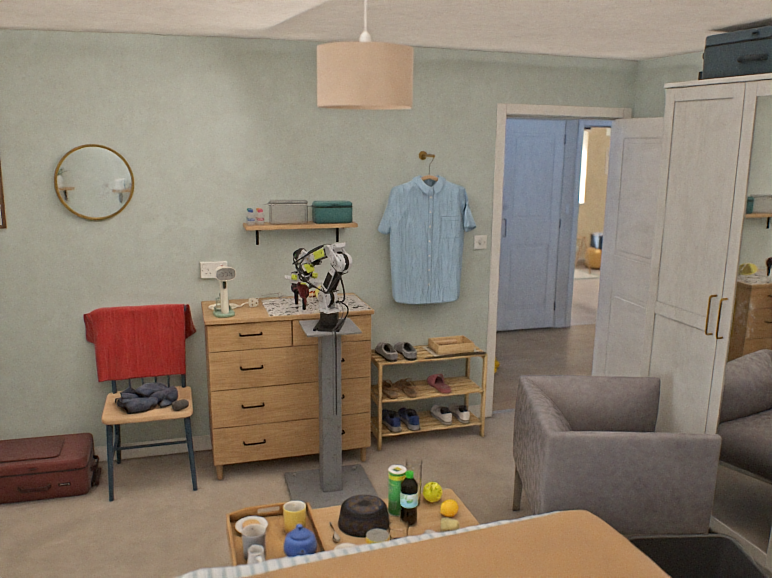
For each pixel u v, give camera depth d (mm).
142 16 2950
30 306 3563
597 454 2590
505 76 4095
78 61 3389
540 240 6514
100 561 2920
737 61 2887
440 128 4041
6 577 2788
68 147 3459
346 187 3945
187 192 3685
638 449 2583
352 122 3876
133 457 3890
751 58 2805
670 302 3323
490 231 4281
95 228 3581
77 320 3650
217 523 3241
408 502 2418
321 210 3769
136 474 3701
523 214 6402
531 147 6282
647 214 4112
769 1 2430
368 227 4035
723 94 2909
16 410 3649
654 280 3419
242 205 3788
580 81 4252
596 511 2640
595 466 2600
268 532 2376
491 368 4477
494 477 3729
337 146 3879
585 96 4284
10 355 3582
